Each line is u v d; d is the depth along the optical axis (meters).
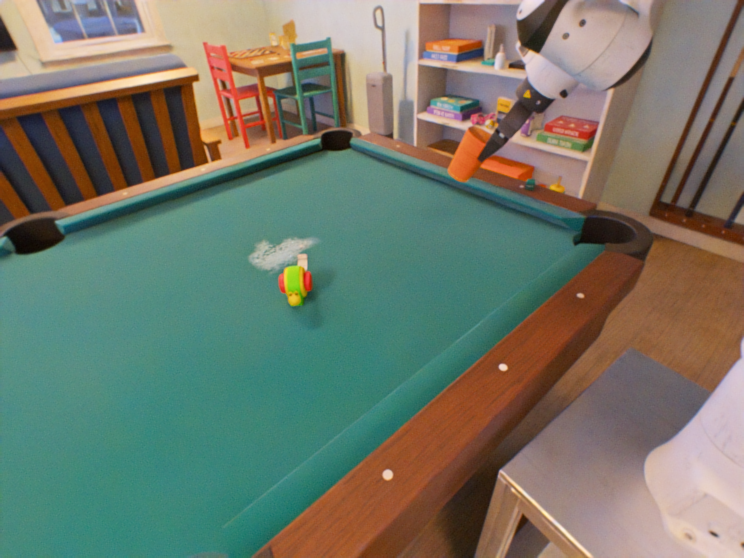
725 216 2.061
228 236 1.064
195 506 0.522
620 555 0.506
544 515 0.551
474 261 0.921
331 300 0.836
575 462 0.602
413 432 0.547
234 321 0.800
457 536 1.149
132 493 0.539
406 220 1.085
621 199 2.405
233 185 1.323
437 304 0.810
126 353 0.745
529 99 0.680
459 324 0.762
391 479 0.498
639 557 0.503
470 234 1.013
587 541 0.520
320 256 0.968
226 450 0.582
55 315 0.841
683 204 2.177
